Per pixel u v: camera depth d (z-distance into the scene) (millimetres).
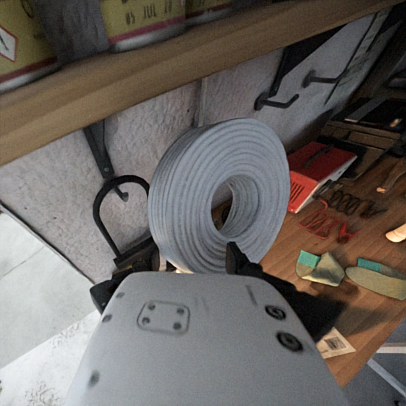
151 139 289
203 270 160
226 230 197
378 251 385
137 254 431
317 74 392
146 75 80
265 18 89
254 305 74
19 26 93
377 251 386
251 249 178
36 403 999
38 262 1703
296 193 453
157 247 177
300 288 379
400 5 352
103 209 343
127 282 109
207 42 83
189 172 132
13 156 76
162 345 60
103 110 82
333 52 368
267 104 341
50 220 296
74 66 114
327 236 432
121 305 87
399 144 827
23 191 241
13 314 1407
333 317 77
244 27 87
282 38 102
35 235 306
